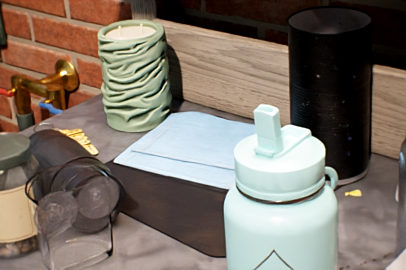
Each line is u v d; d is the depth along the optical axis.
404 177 0.804
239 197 0.662
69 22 1.575
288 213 0.639
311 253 0.650
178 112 1.298
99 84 1.585
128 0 1.451
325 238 0.654
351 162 1.057
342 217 1.001
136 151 1.162
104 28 1.239
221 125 1.202
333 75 1.000
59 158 1.011
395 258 0.860
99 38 1.209
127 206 1.050
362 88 1.023
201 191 1.072
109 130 1.256
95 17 1.519
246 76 1.231
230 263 0.684
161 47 1.212
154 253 0.959
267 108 0.630
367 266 0.911
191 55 1.286
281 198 0.636
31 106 1.755
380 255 0.927
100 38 1.206
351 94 1.016
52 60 1.647
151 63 1.209
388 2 1.132
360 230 0.974
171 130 1.212
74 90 1.640
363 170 1.077
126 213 1.035
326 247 0.659
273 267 0.652
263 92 1.222
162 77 1.228
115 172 1.132
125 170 1.135
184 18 1.381
